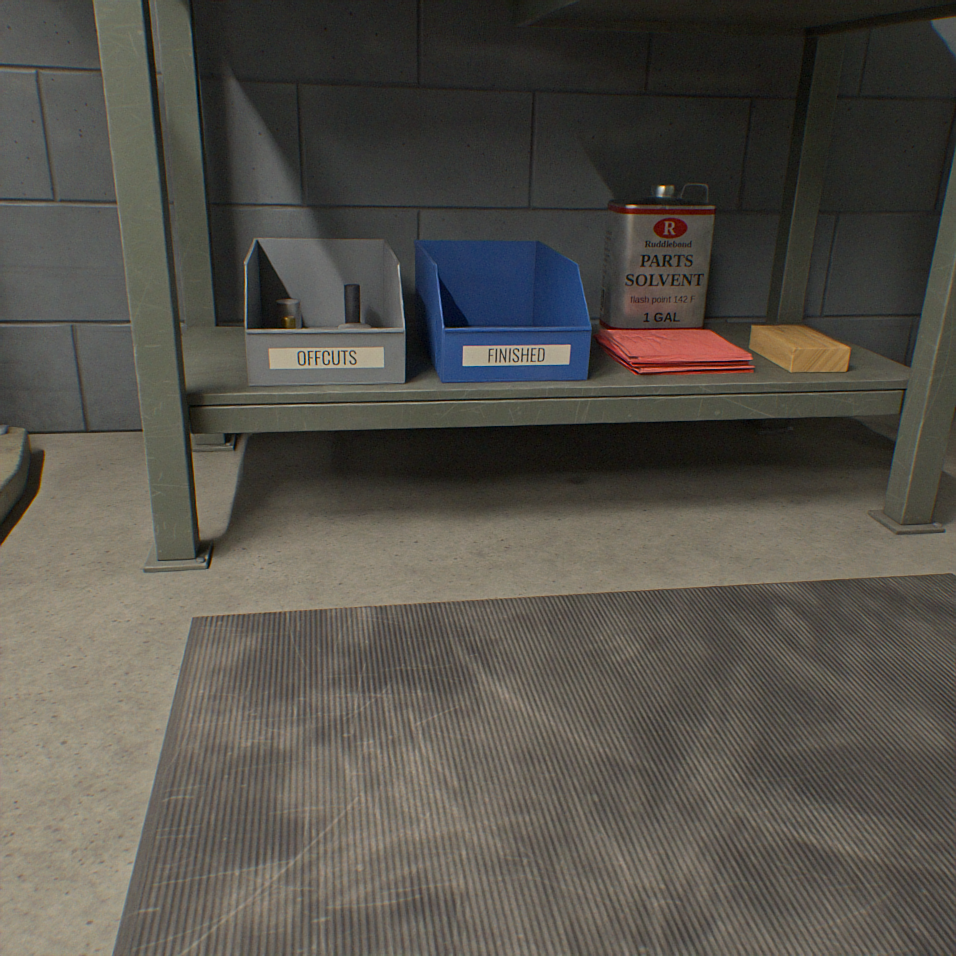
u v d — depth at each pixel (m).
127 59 1.039
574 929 0.710
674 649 1.085
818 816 0.833
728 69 1.715
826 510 1.500
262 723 0.934
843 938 0.711
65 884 0.746
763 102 1.747
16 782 0.854
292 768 0.872
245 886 0.740
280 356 1.263
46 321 1.670
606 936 0.705
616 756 0.901
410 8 1.592
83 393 1.725
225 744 0.902
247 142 1.622
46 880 0.749
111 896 0.735
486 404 1.305
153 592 1.189
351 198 1.683
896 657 1.084
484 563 1.289
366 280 1.597
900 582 1.261
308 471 1.598
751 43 1.706
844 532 1.422
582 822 0.816
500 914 0.721
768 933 0.713
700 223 1.579
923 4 1.247
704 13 1.396
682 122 1.734
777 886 0.756
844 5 1.269
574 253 1.786
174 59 1.463
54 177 1.592
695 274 1.609
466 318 1.649
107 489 1.500
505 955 0.687
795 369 1.421
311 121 1.627
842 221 1.854
